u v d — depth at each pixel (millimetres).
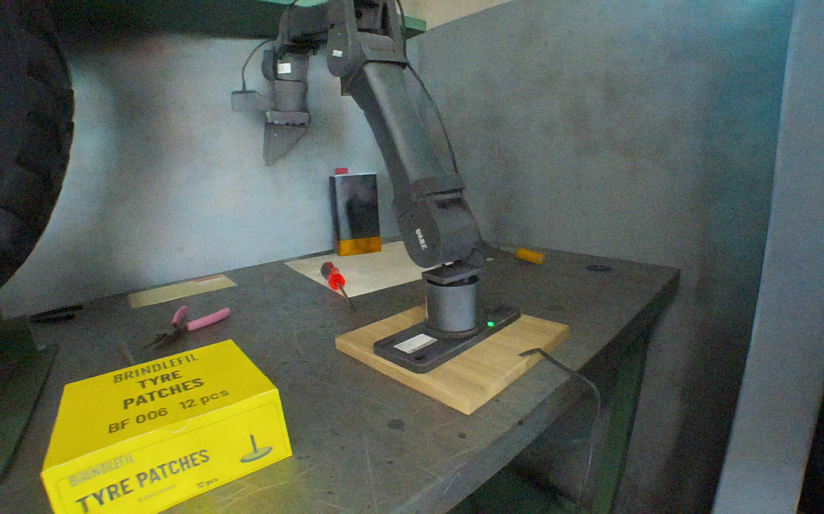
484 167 1045
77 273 645
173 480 216
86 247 653
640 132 718
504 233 1032
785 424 211
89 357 424
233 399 247
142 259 731
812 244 191
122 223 697
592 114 790
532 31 854
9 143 248
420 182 414
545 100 871
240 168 854
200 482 228
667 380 742
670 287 627
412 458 270
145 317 569
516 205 989
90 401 232
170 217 763
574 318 502
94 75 621
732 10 548
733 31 552
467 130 1066
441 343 406
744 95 559
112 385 255
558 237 911
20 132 254
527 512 866
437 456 271
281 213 935
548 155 894
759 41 530
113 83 647
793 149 190
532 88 890
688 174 659
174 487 216
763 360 216
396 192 446
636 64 692
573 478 958
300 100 686
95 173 650
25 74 251
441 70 1095
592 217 836
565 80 821
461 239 420
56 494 174
